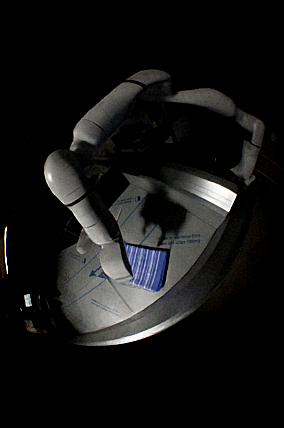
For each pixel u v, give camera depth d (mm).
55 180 103
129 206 537
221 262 107
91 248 530
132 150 1204
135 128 731
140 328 102
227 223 154
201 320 360
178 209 390
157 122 772
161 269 293
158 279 280
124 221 504
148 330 85
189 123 1063
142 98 125
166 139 1237
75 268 474
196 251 279
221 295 428
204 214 276
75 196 134
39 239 843
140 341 412
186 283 154
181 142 1201
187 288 135
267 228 332
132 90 68
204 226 302
